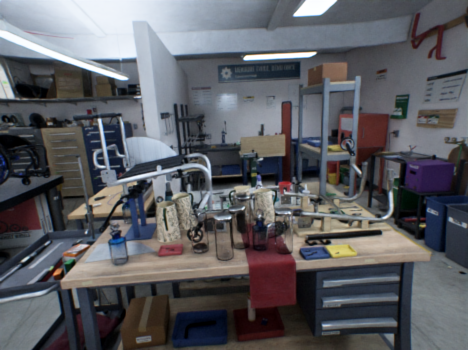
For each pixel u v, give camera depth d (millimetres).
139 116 6249
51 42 4086
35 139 5542
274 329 1878
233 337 1836
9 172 3508
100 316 2175
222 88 6200
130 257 1559
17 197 3201
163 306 1937
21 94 5444
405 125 4427
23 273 1680
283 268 1419
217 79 6148
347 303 1527
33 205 3703
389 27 4286
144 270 1424
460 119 3558
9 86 5342
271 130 6489
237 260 1466
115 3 3282
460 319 2294
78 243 1980
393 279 1504
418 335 2118
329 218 1676
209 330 1899
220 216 1445
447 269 2866
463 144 3338
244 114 6365
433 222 3149
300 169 2735
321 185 2156
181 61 6018
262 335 1802
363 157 5125
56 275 1526
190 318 2008
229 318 2002
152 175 1583
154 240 1745
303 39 4252
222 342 1780
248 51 4263
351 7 3760
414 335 2114
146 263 1488
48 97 5473
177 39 4155
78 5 3330
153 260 1514
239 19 3849
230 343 1791
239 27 4116
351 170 2139
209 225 1866
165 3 3313
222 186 6161
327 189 2502
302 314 2002
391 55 4684
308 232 1699
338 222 1816
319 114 6461
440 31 3759
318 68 2151
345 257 1442
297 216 1945
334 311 1576
